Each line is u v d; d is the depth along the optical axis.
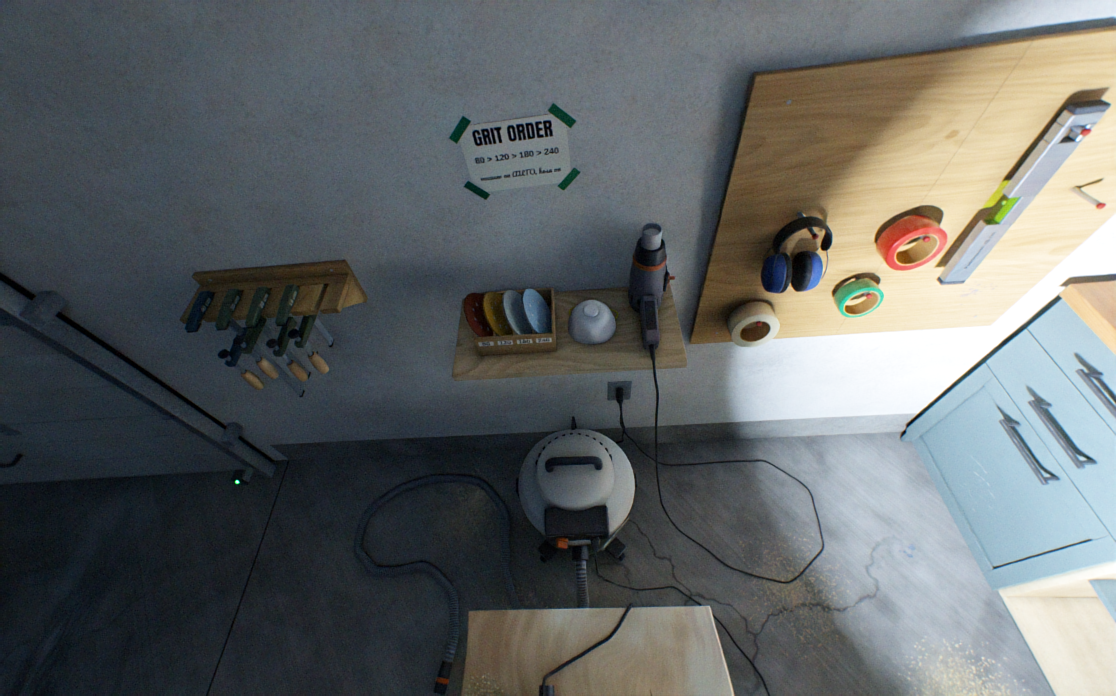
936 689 1.459
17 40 0.777
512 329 1.090
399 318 1.341
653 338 1.074
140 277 1.204
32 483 2.198
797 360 1.523
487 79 0.821
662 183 0.992
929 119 0.857
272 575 1.841
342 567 1.833
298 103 0.852
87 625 1.807
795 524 1.766
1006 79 0.806
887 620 1.567
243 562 1.882
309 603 1.767
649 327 1.082
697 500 1.853
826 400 1.732
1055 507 1.311
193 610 1.796
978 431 1.531
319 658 1.658
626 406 1.757
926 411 1.803
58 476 2.131
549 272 1.200
